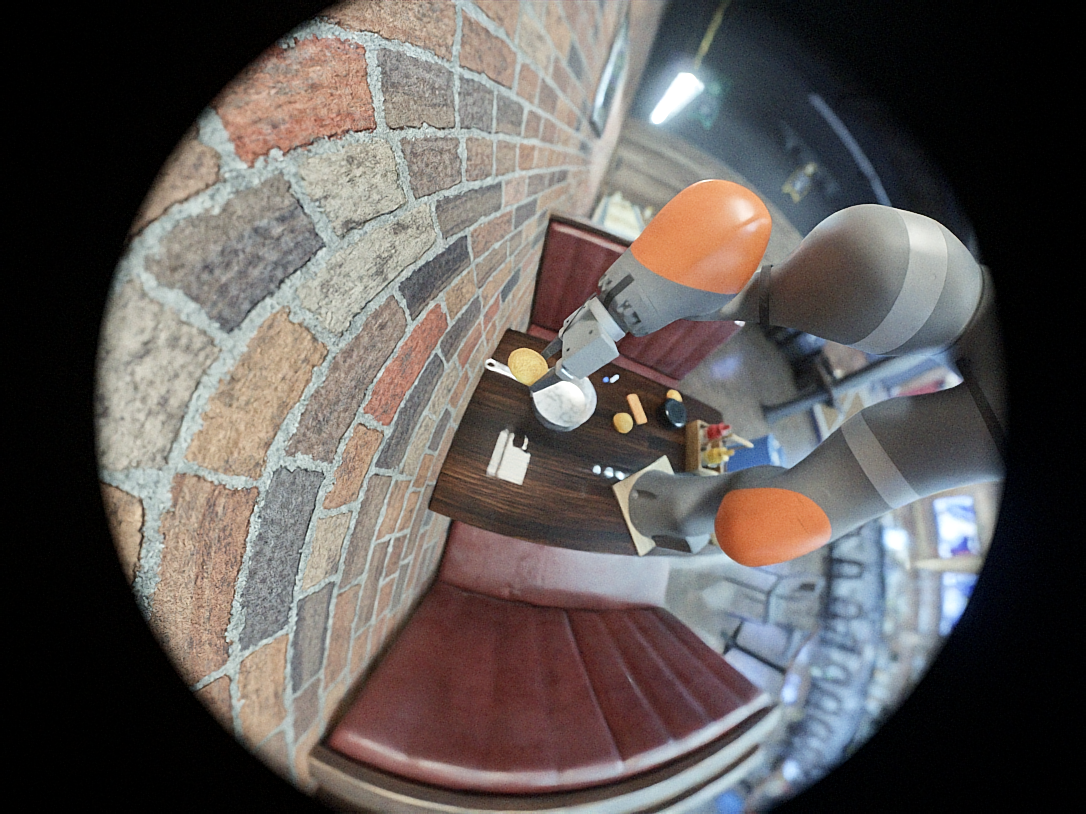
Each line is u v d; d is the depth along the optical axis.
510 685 0.231
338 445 0.156
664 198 3.082
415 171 0.108
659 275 0.149
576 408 0.649
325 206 0.060
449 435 0.508
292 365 0.089
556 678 0.272
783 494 0.166
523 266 0.628
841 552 1.313
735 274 0.120
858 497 0.077
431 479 0.449
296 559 0.090
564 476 0.560
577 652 0.375
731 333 0.807
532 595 0.624
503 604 0.550
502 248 0.405
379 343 0.185
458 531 0.671
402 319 0.210
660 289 0.157
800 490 0.145
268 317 0.059
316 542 0.120
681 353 1.033
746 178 1.846
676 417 0.657
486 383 0.623
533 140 0.239
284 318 0.071
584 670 0.306
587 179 1.063
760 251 0.099
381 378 0.207
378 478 0.239
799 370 3.927
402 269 0.172
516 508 0.499
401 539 0.327
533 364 0.280
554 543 0.479
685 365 1.098
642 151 2.277
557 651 0.369
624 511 0.539
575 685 0.253
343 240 0.090
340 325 0.125
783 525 0.150
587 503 0.541
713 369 2.193
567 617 0.558
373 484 0.228
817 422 2.787
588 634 0.460
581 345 0.207
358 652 0.141
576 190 0.888
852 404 1.932
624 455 0.625
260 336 0.057
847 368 2.513
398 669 0.176
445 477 0.488
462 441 0.537
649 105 1.364
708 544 0.549
